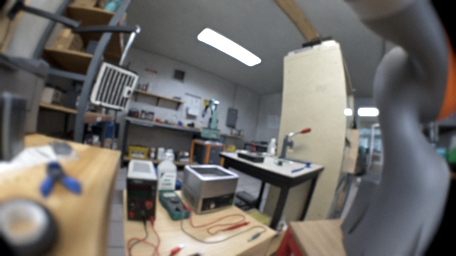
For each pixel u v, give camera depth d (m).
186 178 0.529
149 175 0.367
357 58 1.425
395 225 0.058
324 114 0.689
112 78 0.346
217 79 3.686
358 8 0.085
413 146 0.077
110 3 0.564
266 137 4.169
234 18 1.542
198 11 1.480
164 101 2.939
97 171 0.164
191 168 0.576
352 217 0.184
